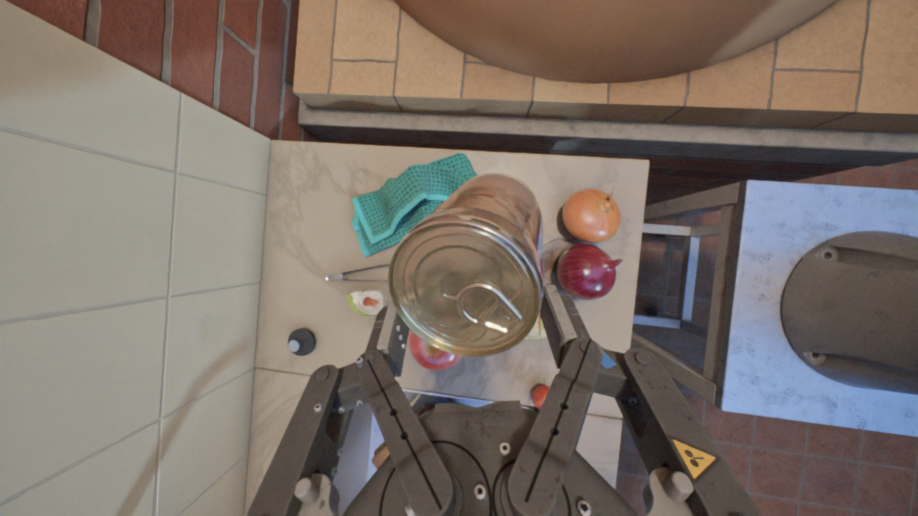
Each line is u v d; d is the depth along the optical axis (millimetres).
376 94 495
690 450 84
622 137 512
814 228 454
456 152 462
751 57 434
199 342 397
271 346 501
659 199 966
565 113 500
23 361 241
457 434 96
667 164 623
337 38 500
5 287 229
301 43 507
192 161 366
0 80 218
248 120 462
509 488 76
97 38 279
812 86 426
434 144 628
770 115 450
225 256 426
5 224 226
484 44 439
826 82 424
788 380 461
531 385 456
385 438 93
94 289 282
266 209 498
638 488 1279
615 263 368
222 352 435
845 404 453
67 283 263
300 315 494
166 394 359
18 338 238
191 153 363
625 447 1282
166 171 337
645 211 745
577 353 115
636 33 363
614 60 406
